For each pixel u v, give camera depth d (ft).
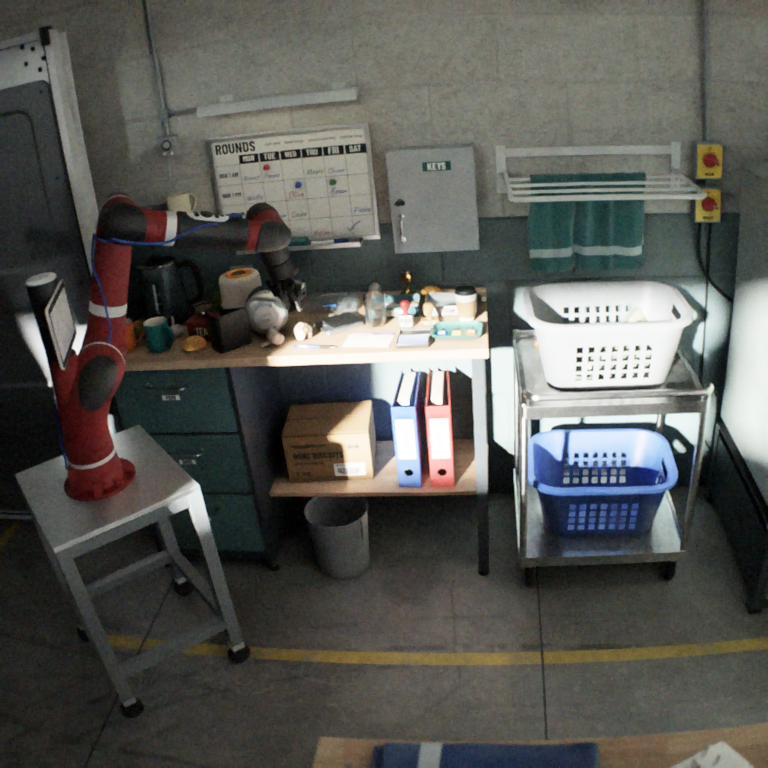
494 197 7.915
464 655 7.225
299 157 7.919
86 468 6.281
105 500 6.289
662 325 6.533
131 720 6.730
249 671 7.281
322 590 8.326
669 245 7.886
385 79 7.465
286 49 7.425
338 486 8.578
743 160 7.315
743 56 6.795
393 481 8.561
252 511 8.245
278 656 7.447
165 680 7.215
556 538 7.971
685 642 6.934
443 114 7.565
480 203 7.966
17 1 7.380
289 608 8.100
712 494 8.739
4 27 7.548
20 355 8.666
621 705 6.369
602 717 6.281
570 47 7.058
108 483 6.405
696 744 2.994
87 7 7.372
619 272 8.112
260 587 8.456
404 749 3.148
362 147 7.790
